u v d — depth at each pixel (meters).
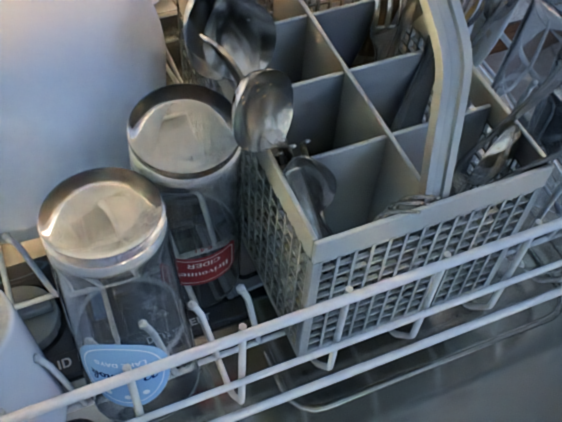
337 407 0.490
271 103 0.373
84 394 0.315
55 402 0.312
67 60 0.371
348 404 0.492
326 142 0.474
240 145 0.362
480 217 0.399
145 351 0.370
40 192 0.400
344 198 0.432
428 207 0.366
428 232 0.390
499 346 0.522
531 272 0.429
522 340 0.525
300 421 0.484
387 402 0.494
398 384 0.502
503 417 0.491
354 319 0.440
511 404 0.497
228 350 0.457
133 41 0.402
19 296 0.512
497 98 0.413
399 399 0.495
